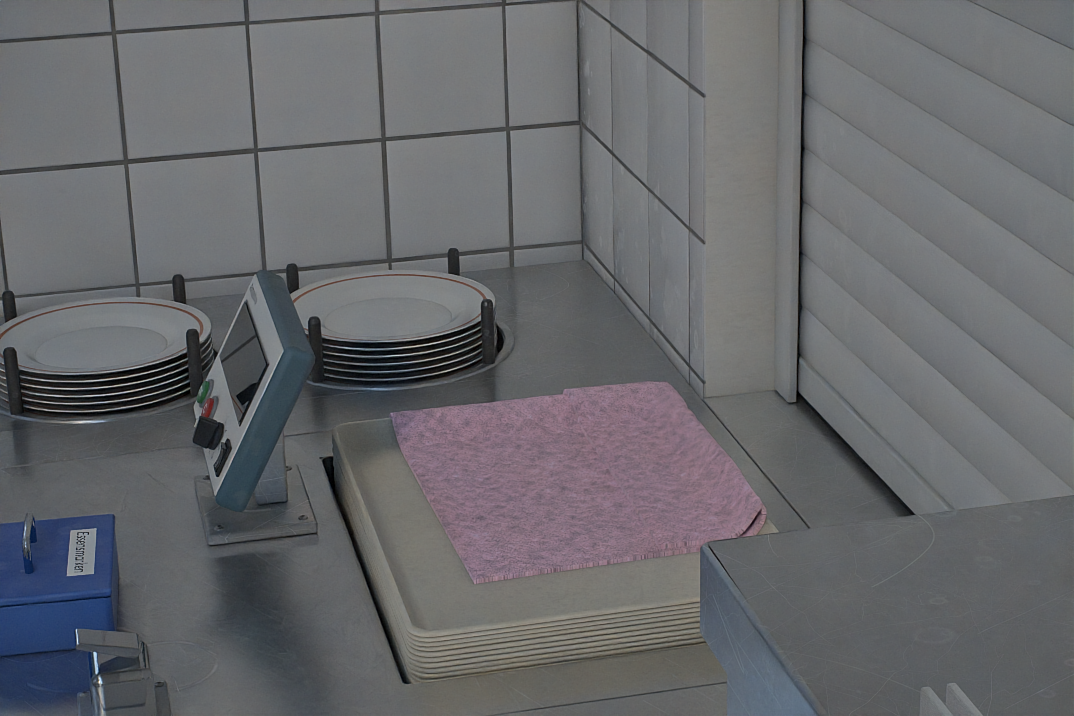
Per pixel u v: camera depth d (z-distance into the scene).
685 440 2.091
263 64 2.573
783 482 2.080
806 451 2.148
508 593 1.840
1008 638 0.882
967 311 1.823
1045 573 0.935
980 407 1.824
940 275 1.871
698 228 2.240
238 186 2.617
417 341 2.366
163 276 2.633
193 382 2.316
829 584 0.931
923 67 1.861
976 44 1.749
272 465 2.021
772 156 2.216
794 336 2.238
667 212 2.347
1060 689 0.843
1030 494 1.738
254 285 2.072
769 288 2.265
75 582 1.801
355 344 2.361
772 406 2.259
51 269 2.599
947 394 1.885
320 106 2.606
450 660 1.750
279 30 2.564
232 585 1.907
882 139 1.971
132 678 1.659
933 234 1.878
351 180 2.646
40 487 2.115
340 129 2.621
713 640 0.965
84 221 2.589
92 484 2.118
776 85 2.191
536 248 2.731
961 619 0.899
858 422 2.101
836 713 0.831
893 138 1.944
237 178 2.613
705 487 2.004
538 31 2.636
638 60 2.396
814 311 2.199
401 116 2.633
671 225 2.336
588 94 2.632
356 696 1.720
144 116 2.562
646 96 2.381
